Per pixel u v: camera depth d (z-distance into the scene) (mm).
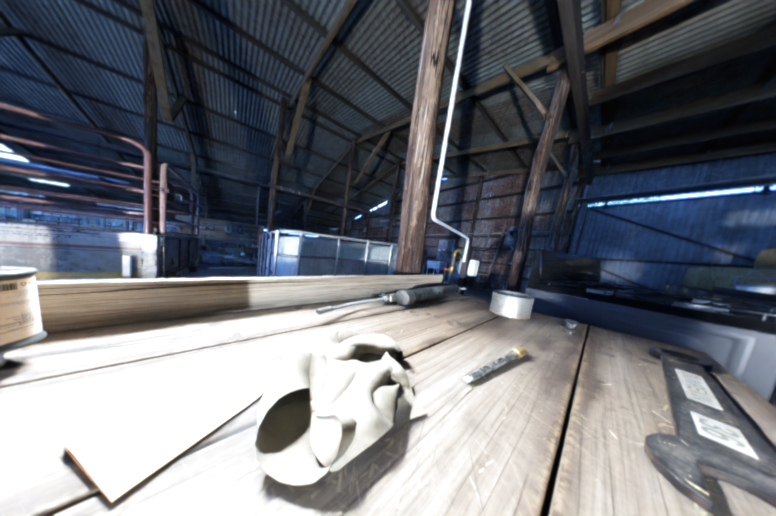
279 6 2271
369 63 2818
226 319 330
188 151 5762
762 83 1966
